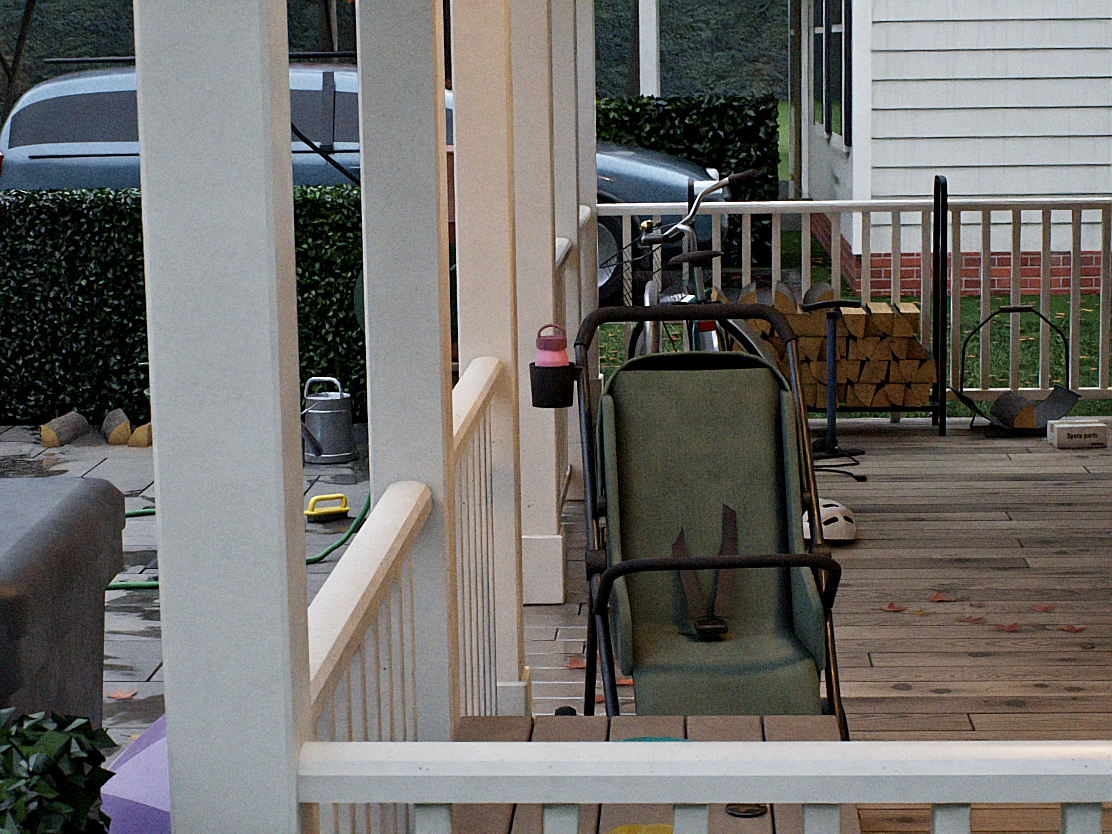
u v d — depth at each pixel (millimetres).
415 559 3604
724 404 4567
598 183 13905
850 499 8083
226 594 2149
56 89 14192
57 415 10068
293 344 2197
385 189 3514
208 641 2157
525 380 6557
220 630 2155
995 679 5785
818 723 3513
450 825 2229
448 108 14032
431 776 2191
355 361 9954
